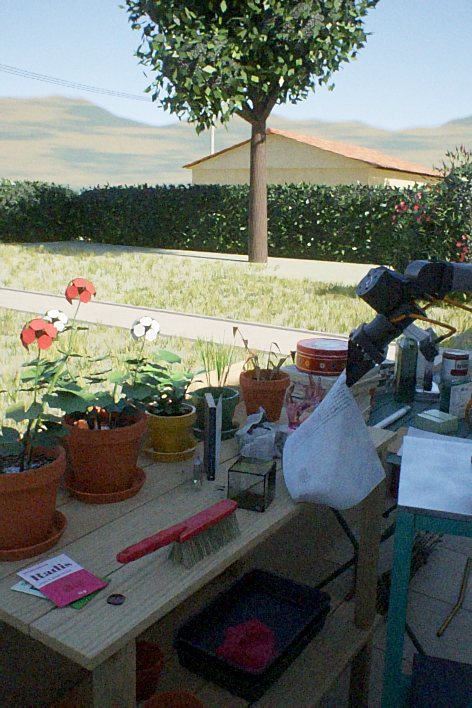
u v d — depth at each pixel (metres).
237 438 1.561
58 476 1.089
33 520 1.081
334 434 1.305
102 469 1.272
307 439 1.328
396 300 1.211
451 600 2.467
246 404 1.803
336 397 1.317
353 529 2.987
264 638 1.688
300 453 1.325
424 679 1.590
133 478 1.340
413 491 1.316
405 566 1.281
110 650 0.881
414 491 1.316
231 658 1.591
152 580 1.027
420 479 1.376
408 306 1.222
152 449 1.556
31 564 1.064
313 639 1.754
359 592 1.788
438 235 9.769
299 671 1.633
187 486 1.372
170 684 1.577
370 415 2.298
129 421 1.370
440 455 1.515
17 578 1.024
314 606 1.821
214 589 1.969
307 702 1.533
